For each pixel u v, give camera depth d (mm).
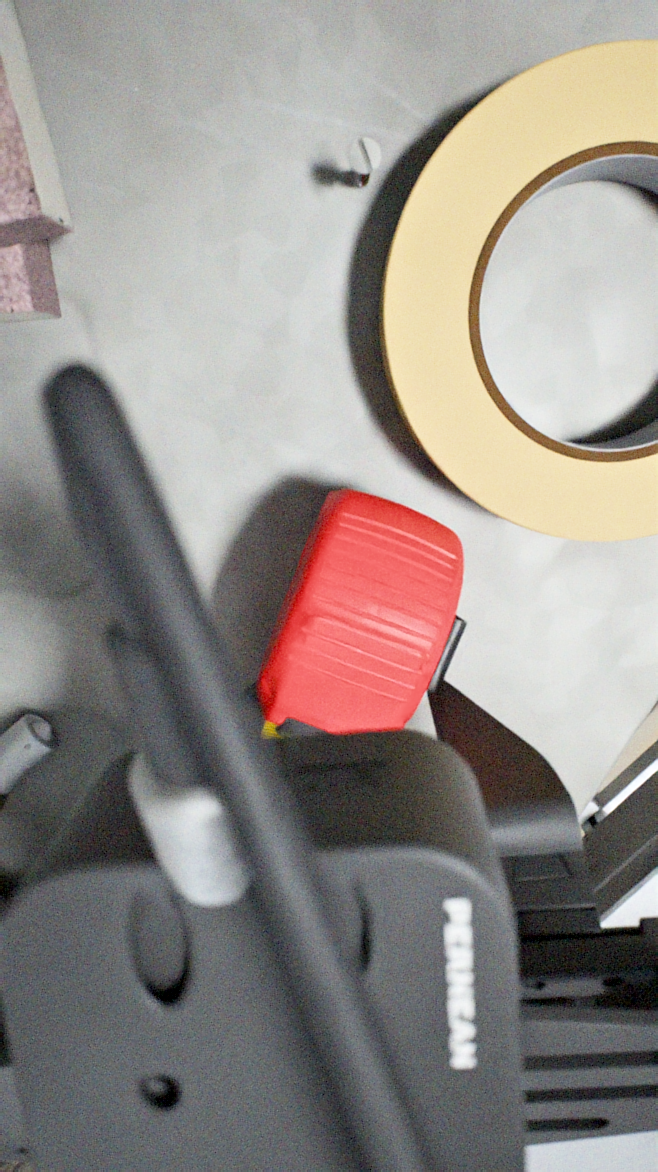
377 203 241
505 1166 76
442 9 230
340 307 248
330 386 253
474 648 274
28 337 248
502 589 269
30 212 194
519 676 277
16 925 71
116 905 71
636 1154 357
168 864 68
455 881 70
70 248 243
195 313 247
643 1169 359
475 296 221
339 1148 76
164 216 241
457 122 236
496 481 233
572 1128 166
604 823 374
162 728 59
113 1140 77
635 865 336
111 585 51
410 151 238
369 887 70
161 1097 77
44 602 268
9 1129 159
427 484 261
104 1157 77
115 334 248
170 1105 76
